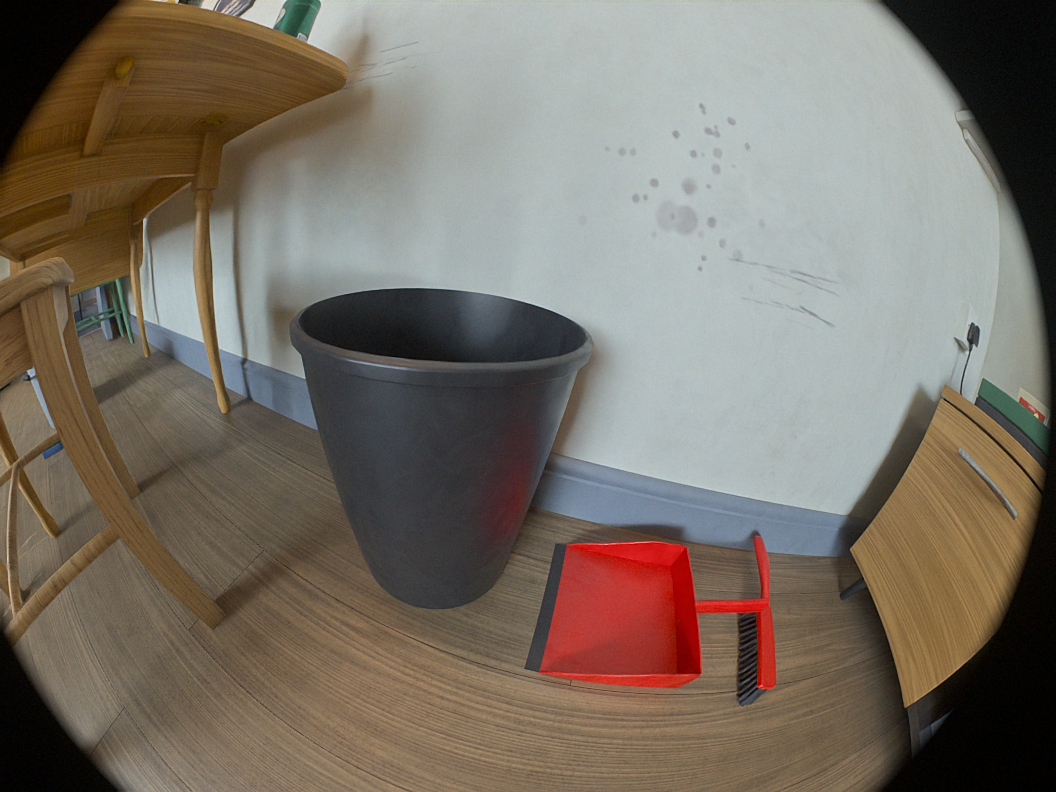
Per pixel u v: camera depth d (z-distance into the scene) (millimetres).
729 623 329
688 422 429
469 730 211
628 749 182
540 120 313
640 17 184
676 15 162
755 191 266
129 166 178
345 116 360
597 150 314
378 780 132
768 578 332
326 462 573
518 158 345
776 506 423
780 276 301
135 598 175
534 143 330
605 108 282
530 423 224
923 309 181
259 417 655
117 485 128
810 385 337
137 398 571
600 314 407
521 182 360
